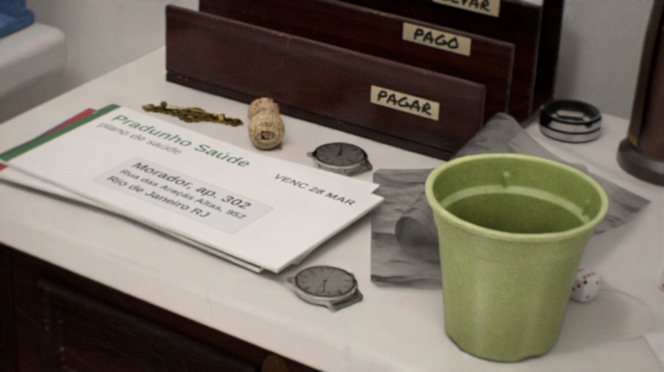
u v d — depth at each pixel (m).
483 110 0.984
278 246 0.879
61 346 0.983
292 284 0.854
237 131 1.042
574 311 0.849
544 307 0.783
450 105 0.992
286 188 0.944
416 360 0.800
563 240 0.757
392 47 1.047
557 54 1.079
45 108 1.064
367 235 0.919
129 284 0.888
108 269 0.893
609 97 1.114
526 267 0.764
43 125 1.039
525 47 1.042
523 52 1.044
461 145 0.999
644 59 0.979
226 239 0.884
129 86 1.103
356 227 0.927
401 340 0.817
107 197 0.924
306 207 0.922
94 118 1.024
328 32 1.071
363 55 1.014
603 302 0.859
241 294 0.853
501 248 0.757
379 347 0.810
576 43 1.113
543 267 0.766
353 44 1.063
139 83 1.108
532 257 0.758
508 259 0.760
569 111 1.069
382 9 1.090
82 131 1.005
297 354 0.834
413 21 1.032
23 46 1.325
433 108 0.999
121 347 0.952
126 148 0.985
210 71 1.086
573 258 0.776
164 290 0.873
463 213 0.827
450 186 0.818
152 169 0.960
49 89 1.439
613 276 0.885
